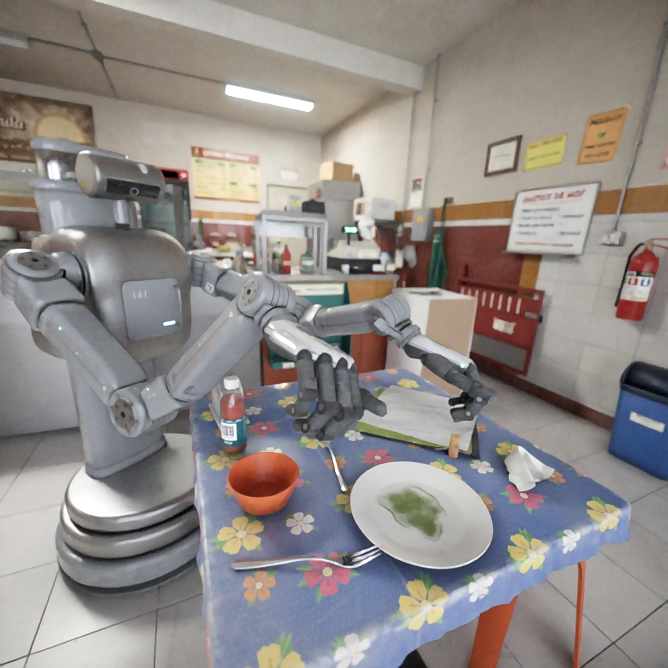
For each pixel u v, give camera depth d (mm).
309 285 2434
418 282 4091
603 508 582
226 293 1211
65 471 1705
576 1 2319
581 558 545
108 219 1126
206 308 2172
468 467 674
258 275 586
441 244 3592
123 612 1089
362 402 503
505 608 914
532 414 2512
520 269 2849
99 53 3724
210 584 426
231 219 6131
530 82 2654
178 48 3584
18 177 1780
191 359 672
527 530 530
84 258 912
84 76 4354
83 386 1172
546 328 2683
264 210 2164
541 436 2223
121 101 5079
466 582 443
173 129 5430
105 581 1100
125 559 1120
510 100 2820
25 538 1330
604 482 1807
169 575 1168
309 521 528
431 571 456
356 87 4305
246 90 4439
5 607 1087
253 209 6244
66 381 1983
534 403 2691
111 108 5054
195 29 2847
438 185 3664
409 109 4004
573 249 2445
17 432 1952
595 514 568
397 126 4239
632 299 2023
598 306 2334
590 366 2410
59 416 2017
